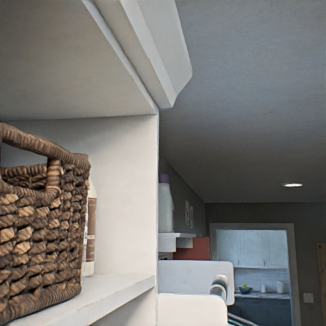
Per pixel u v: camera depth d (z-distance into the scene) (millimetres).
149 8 471
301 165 2803
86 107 674
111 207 696
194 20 940
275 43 1052
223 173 3161
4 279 288
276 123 1777
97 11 414
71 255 396
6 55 487
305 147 2248
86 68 520
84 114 712
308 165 2802
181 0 863
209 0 863
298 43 1054
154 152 700
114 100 639
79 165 407
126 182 700
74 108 680
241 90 1379
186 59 659
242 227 5706
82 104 659
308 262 5494
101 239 689
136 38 479
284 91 1391
